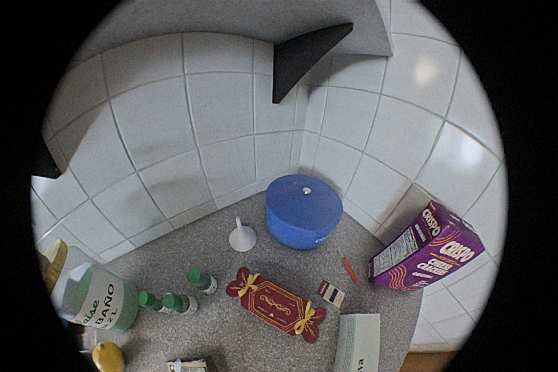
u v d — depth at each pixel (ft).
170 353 0.273
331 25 0.254
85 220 0.307
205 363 0.263
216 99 0.641
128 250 0.681
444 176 0.315
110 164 0.380
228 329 0.471
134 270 0.583
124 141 0.398
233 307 0.574
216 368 0.281
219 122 0.751
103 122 0.246
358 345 0.272
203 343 0.381
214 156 0.877
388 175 0.706
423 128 0.360
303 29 0.340
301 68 0.549
